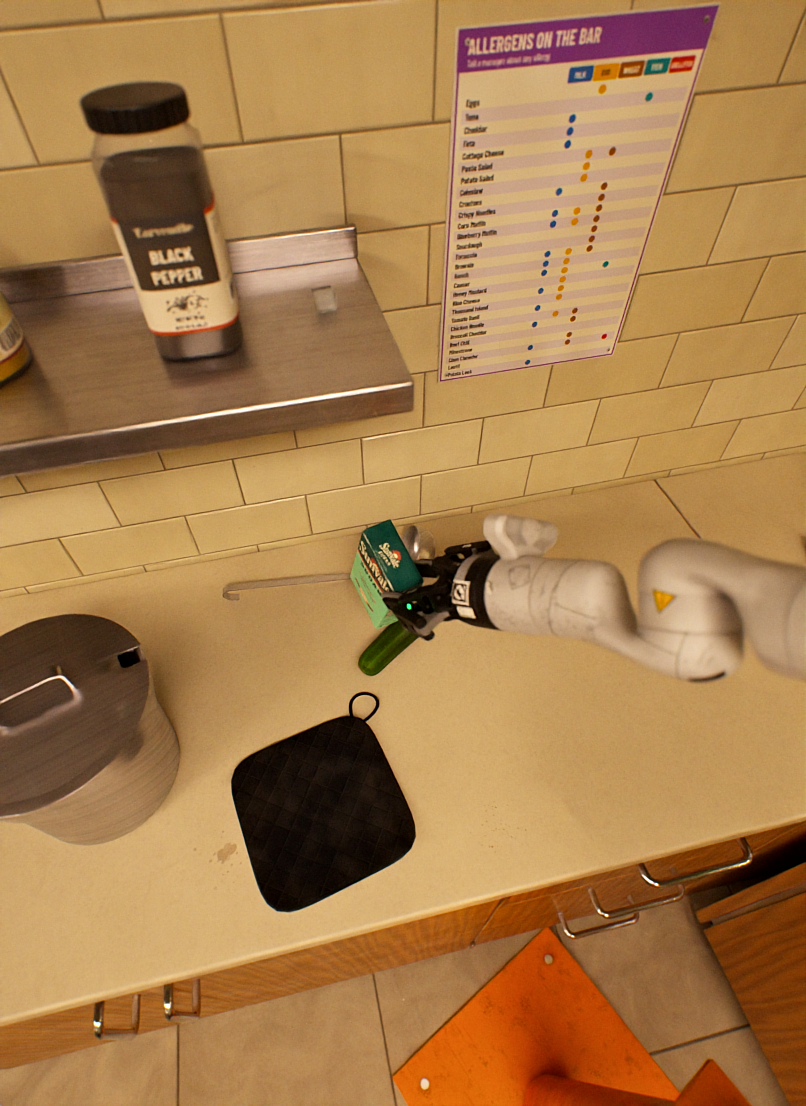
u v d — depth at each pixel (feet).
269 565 3.446
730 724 2.722
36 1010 2.141
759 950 3.779
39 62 1.742
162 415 1.696
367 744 2.695
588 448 3.459
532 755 2.666
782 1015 3.673
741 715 2.748
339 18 1.806
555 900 3.340
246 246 2.197
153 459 2.883
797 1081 3.647
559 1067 4.152
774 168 2.436
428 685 2.910
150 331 2.006
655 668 1.401
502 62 1.958
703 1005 4.374
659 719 2.751
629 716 2.766
